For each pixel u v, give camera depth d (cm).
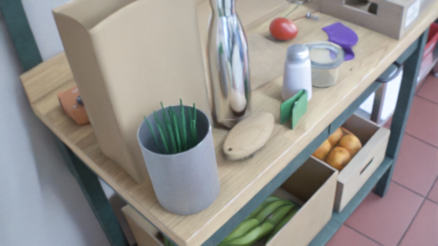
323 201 120.7
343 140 139.5
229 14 60.9
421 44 117.5
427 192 167.9
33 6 79.9
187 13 59.0
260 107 78.8
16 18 74.3
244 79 68.0
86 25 58.4
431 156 182.2
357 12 96.9
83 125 78.3
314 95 80.4
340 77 84.1
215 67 65.7
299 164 87.7
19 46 77.6
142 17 54.2
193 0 58.5
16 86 85.0
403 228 156.3
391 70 107.8
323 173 123.6
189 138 64.5
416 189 169.5
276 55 90.8
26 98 88.3
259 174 67.0
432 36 207.8
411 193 168.2
